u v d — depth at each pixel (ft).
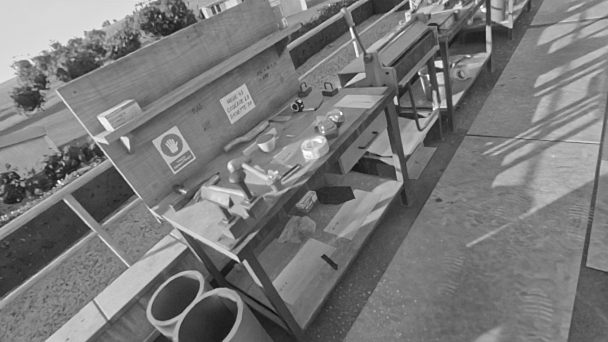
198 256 5.597
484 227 6.003
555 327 4.330
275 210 3.958
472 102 9.721
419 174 7.863
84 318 5.246
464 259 5.616
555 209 5.795
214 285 6.525
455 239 6.007
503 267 5.258
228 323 4.777
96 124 4.350
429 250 6.005
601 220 5.326
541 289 4.785
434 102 8.082
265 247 6.552
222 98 5.748
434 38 7.083
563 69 9.458
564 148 6.916
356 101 5.761
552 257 5.115
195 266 6.143
